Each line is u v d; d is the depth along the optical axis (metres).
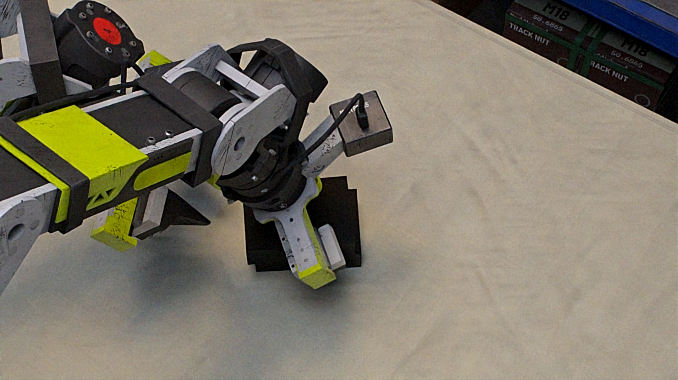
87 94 0.724
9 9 0.842
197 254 1.037
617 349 0.982
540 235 1.049
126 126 0.722
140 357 0.977
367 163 1.097
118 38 0.850
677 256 1.036
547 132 1.119
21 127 0.665
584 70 1.767
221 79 0.861
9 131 0.659
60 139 0.678
